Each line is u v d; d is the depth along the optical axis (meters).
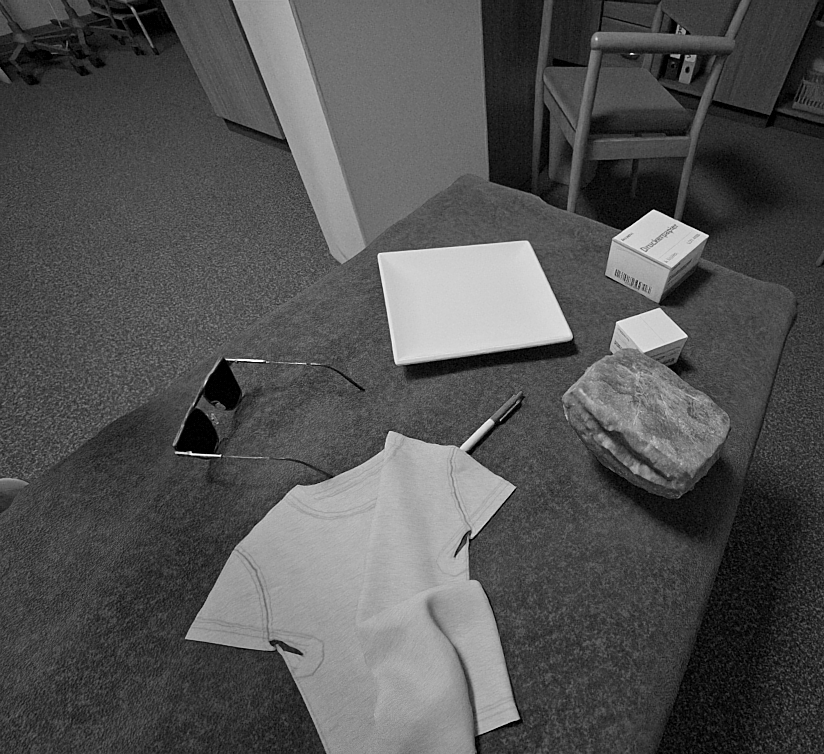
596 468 0.477
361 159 1.147
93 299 1.450
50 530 0.393
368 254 0.641
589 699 0.359
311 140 1.158
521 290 0.610
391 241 0.660
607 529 0.439
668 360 0.553
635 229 0.627
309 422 0.478
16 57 2.111
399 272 0.602
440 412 0.497
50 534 0.391
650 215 0.651
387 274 0.585
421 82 1.124
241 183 1.877
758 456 1.339
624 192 2.109
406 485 0.438
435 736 0.315
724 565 1.142
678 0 1.417
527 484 0.461
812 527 1.224
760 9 2.239
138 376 1.302
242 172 1.922
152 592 0.374
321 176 1.247
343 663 0.357
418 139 1.212
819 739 0.949
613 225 1.948
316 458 0.451
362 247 1.330
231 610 0.367
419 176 1.283
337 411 0.488
